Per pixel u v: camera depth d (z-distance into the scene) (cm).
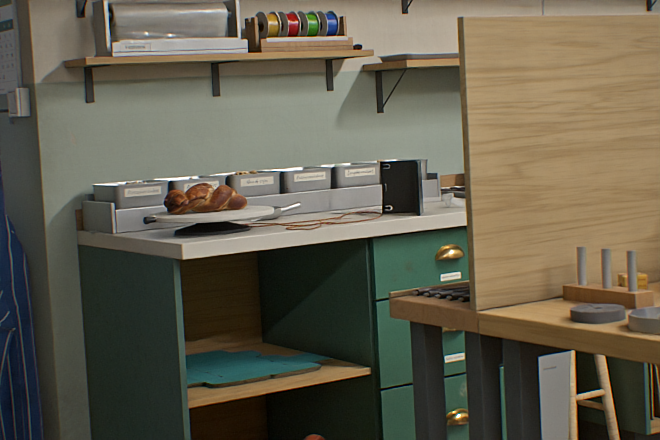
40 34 372.3
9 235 384.4
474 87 208.1
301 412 398.1
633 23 226.5
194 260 400.0
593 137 222.4
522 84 213.5
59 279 378.2
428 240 370.8
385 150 438.3
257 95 411.1
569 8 480.3
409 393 369.3
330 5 424.3
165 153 394.8
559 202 218.9
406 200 379.2
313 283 385.8
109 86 384.2
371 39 433.5
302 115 420.3
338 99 427.4
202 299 402.0
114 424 369.9
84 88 380.1
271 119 414.2
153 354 344.5
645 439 431.1
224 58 386.6
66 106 377.3
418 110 445.0
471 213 209.0
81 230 379.5
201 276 401.5
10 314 379.2
